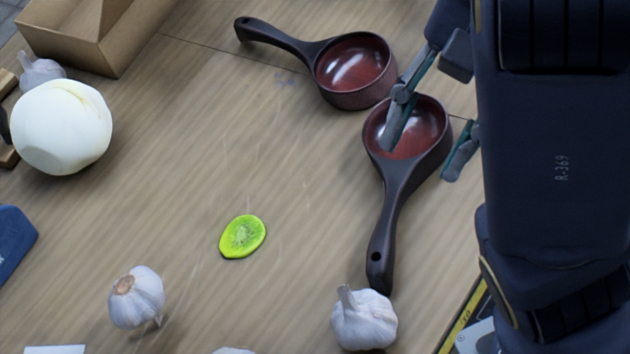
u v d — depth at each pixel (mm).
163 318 1129
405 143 1163
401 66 1249
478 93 524
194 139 1291
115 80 1416
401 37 1280
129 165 1301
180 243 1190
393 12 1314
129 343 1123
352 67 1268
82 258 1227
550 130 529
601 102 502
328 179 1176
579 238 616
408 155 1150
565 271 645
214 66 1365
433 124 1162
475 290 1024
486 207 621
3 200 1339
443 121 1151
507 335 772
